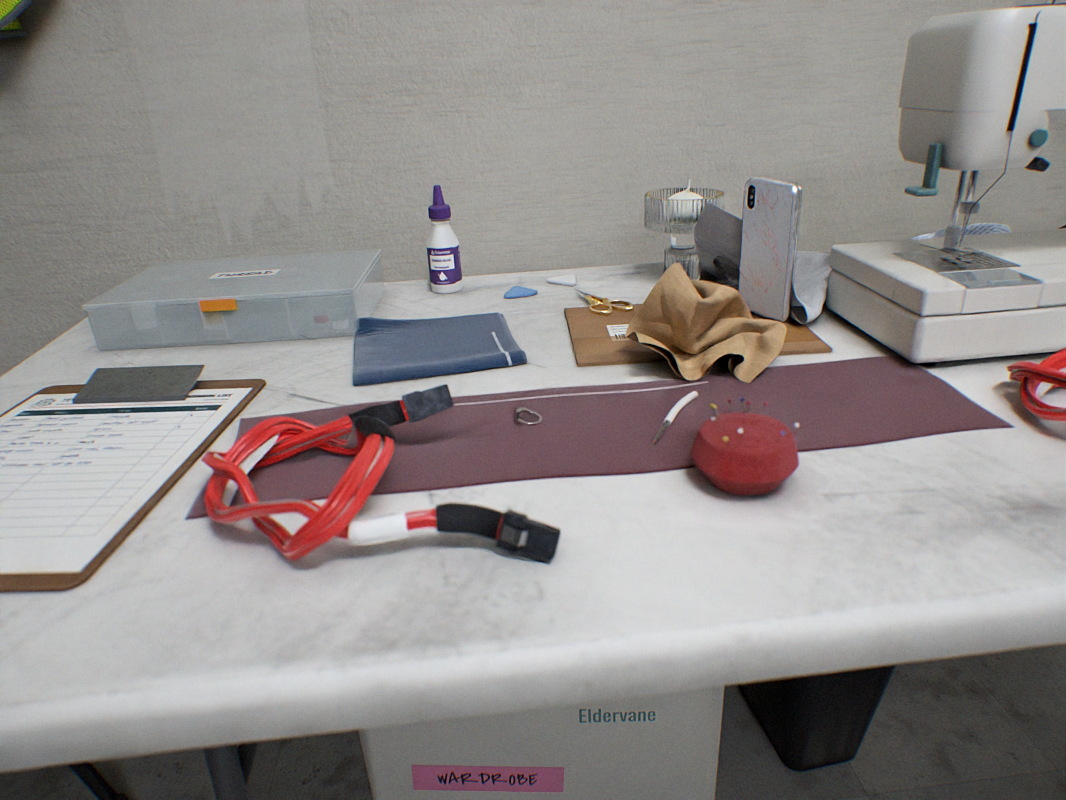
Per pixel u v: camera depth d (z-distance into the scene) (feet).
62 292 3.414
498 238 3.534
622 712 2.990
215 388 2.317
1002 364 2.231
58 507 1.700
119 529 1.607
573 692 1.268
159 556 1.531
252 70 3.118
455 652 1.244
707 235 2.792
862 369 2.240
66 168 3.197
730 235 2.716
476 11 3.117
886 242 2.610
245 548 1.544
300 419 2.099
